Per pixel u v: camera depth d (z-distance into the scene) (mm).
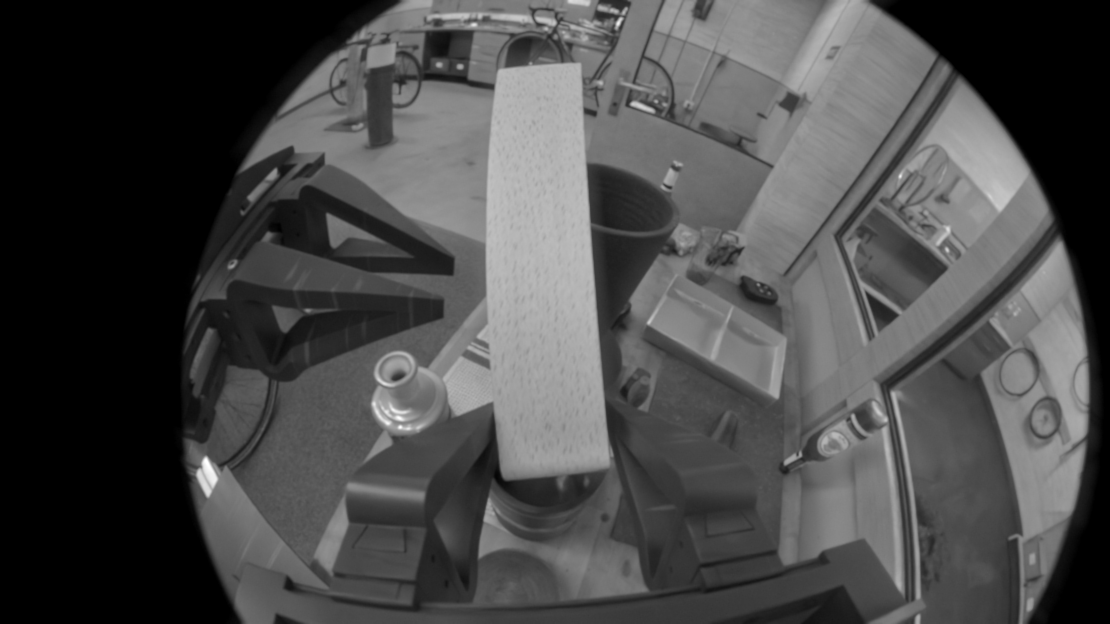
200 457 730
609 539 463
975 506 2052
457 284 1620
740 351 744
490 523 422
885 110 702
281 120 2199
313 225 106
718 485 77
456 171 2174
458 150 2358
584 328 120
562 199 120
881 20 460
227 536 233
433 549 65
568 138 120
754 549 69
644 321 710
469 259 1734
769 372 738
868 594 61
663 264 842
